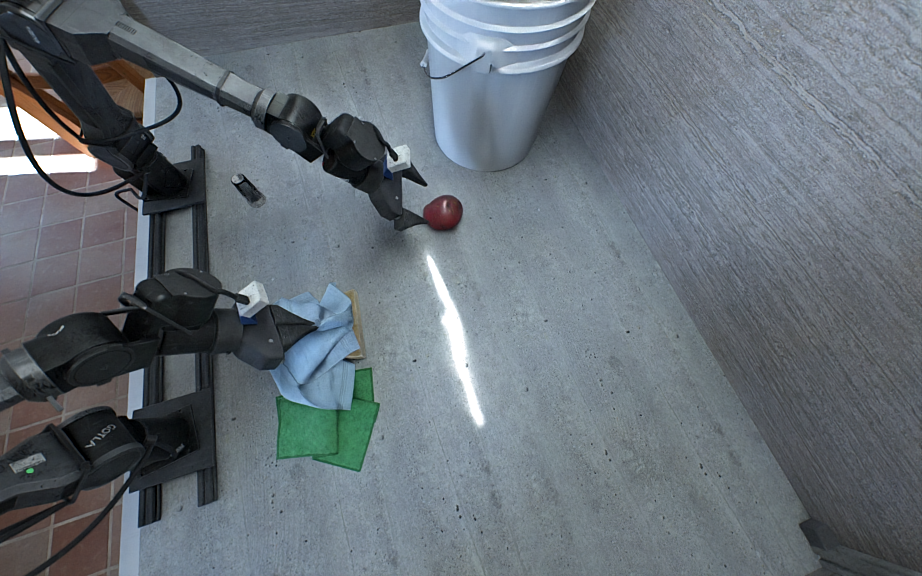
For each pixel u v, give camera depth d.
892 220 0.363
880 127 0.353
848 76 0.365
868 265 0.391
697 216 0.591
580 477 0.554
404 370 0.612
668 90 0.579
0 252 1.553
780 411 0.542
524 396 0.601
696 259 0.618
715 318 0.613
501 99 0.596
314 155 0.485
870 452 0.439
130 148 0.598
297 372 0.589
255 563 0.498
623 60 0.655
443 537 0.517
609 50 0.683
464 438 0.571
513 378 0.612
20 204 1.655
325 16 0.924
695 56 0.519
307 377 0.579
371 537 0.514
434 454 0.561
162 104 0.848
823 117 0.394
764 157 0.465
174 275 0.376
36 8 0.350
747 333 0.560
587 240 0.731
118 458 0.405
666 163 0.624
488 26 0.479
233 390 0.590
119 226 1.624
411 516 0.526
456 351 0.628
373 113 0.858
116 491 1.207
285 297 0.659
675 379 0.620
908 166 0.342
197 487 0.515
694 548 0.521
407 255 0.703
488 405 0.593
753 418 0.593
